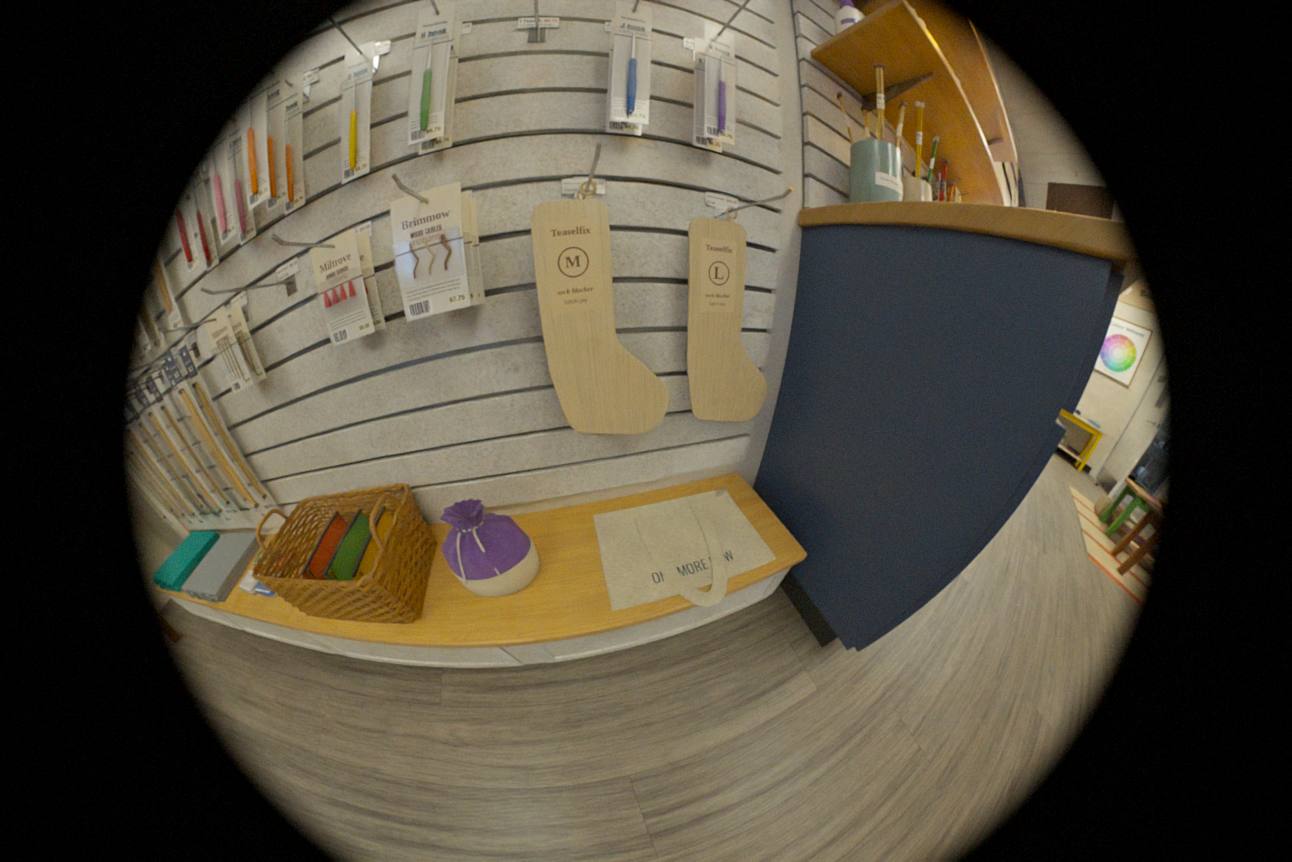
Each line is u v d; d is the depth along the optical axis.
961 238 0.132
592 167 0.172
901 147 0.258
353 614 0.222
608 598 0.375
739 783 0.228
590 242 0.257
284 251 0.114
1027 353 0.099
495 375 0.358
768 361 0.513
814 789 0.180
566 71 0.146
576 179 0.249
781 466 0.585
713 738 0.319
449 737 0.251
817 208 0.314
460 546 0.300
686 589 0.380
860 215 0.248
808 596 0.516
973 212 0.099
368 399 0.293
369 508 0.346
